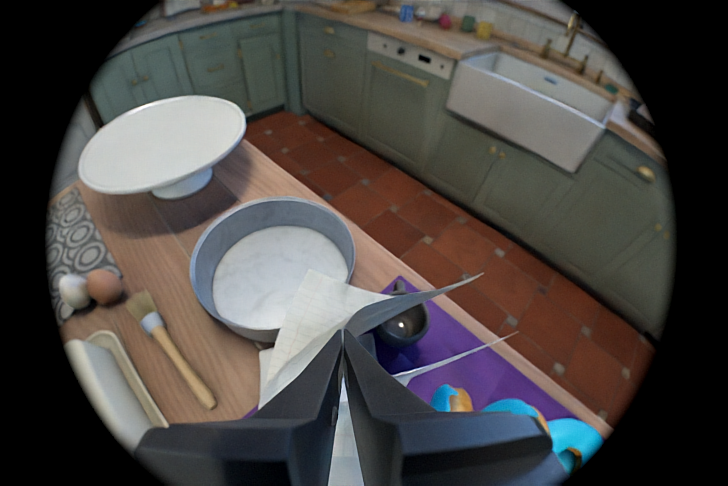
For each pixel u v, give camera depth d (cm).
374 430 6.1
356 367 8.6
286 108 247.6
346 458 21.8
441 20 146.7
